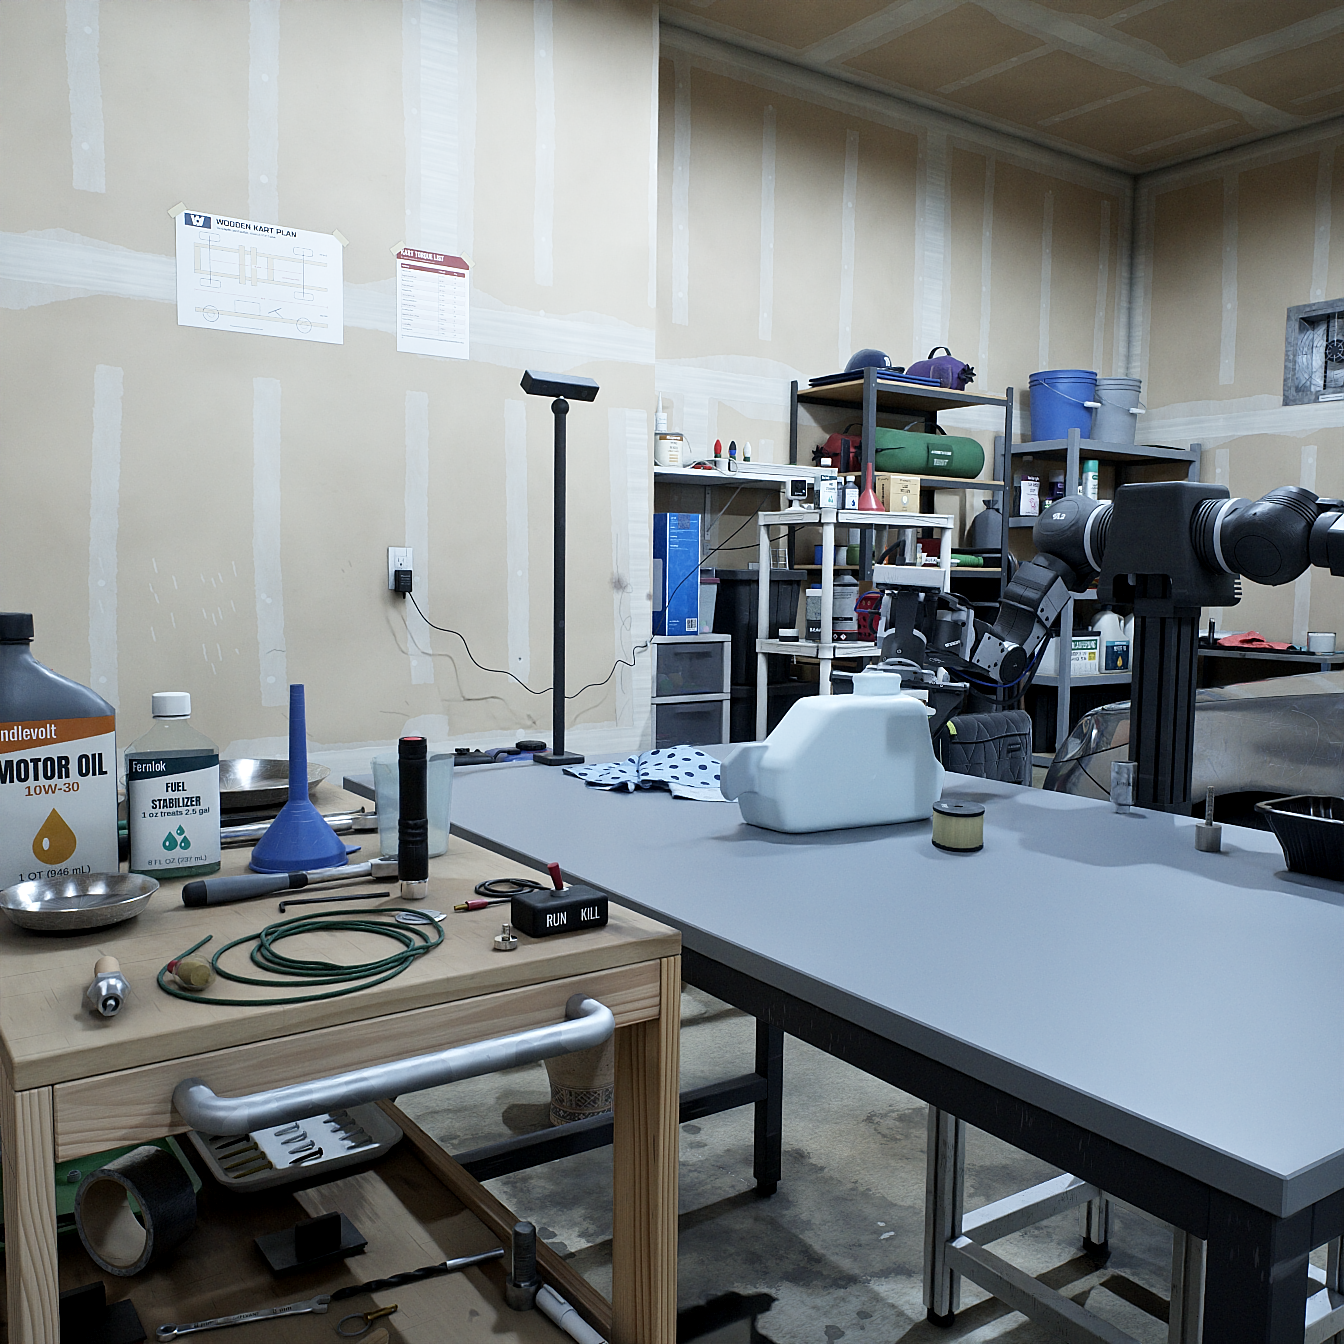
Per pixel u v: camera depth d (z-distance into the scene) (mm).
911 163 5007
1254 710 2627
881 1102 2592
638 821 1451
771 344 4659
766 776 1385
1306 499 1515
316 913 926
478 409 3493
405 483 3384
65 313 2870
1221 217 5510
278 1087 736
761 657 3852
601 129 3655
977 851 1314
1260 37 4339
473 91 3412
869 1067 866
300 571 3234
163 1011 726
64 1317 968
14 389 2821
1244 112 5036
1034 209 5459
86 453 2918
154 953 835
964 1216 1868
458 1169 1227
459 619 3508
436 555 3453
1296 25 4242
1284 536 1485
